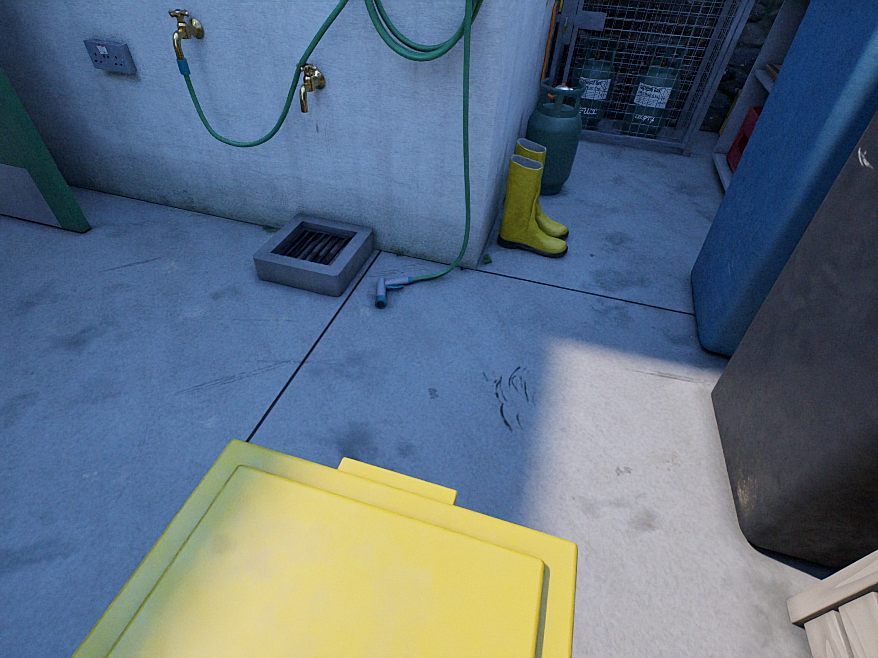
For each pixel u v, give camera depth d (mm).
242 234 1929
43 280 1654
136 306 1575
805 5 2117
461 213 1670
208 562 552
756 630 945
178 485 1115
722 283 1438
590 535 1069
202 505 616
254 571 547
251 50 1501
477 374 1416
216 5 1441
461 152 1521
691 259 1937
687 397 1386
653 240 2036
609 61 2557
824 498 864
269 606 521
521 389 1380
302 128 1630
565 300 1701
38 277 1665
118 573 970
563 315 1638
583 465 1202
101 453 1169
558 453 1224
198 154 1837
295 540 574
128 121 1830
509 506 1111
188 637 497
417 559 564
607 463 1209
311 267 1616
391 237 1831
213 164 1848
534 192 1760
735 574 1022
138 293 1625
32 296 1589
